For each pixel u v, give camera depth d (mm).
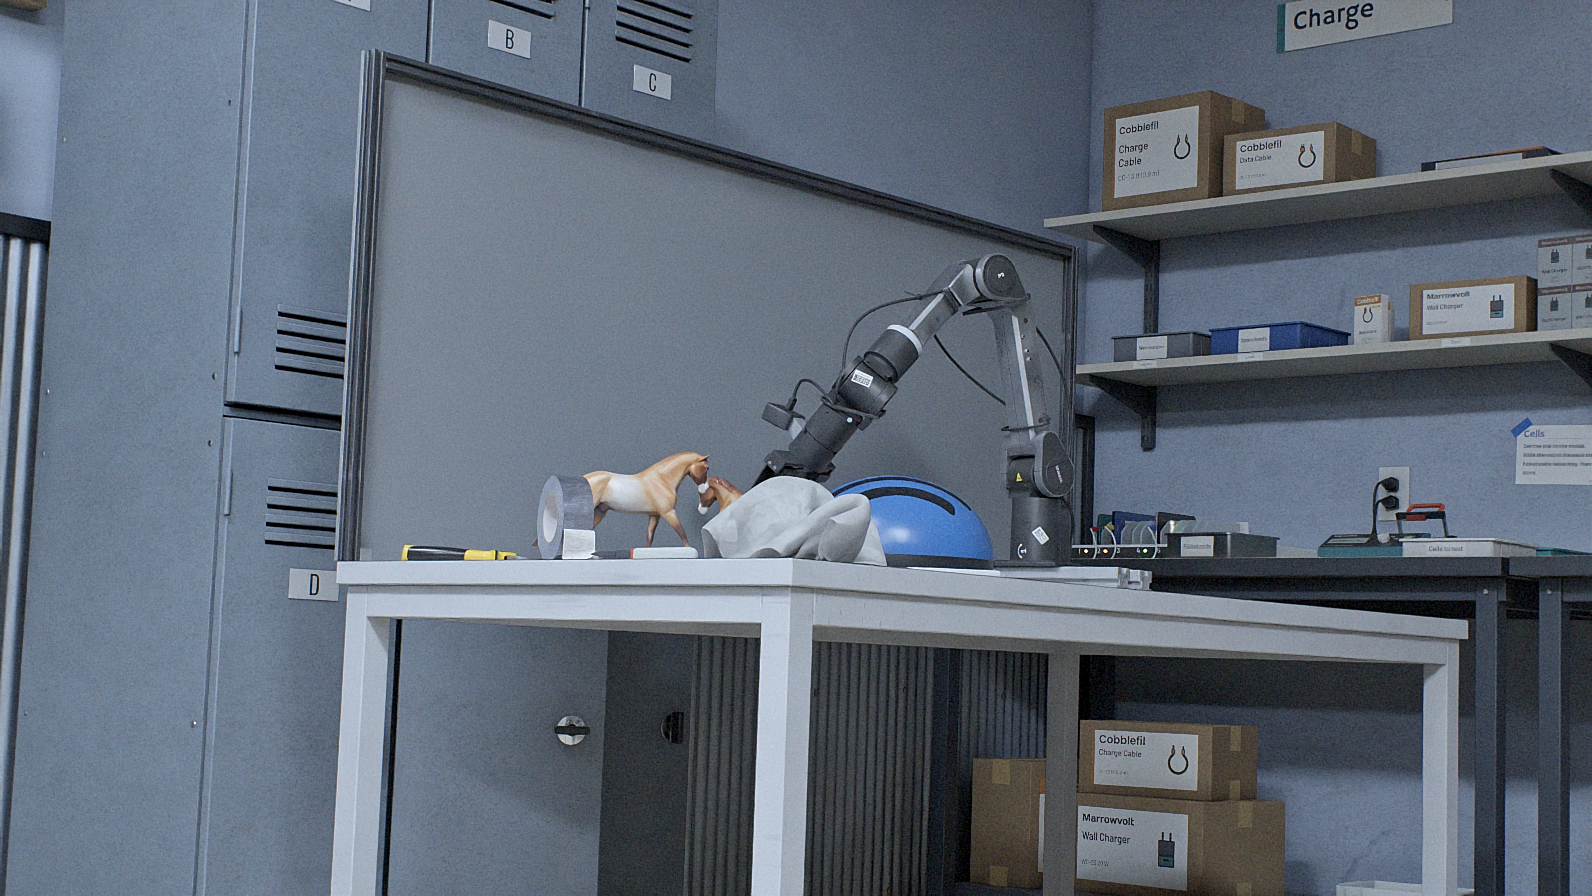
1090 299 5536
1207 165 5035
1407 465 4957
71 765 3250
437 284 2977
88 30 3402
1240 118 5132
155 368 3207
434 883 3261
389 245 2921
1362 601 4909
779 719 2361
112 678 3204
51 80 3511
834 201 3574
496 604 2659
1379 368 4946
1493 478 4828
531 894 3284
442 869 3265
